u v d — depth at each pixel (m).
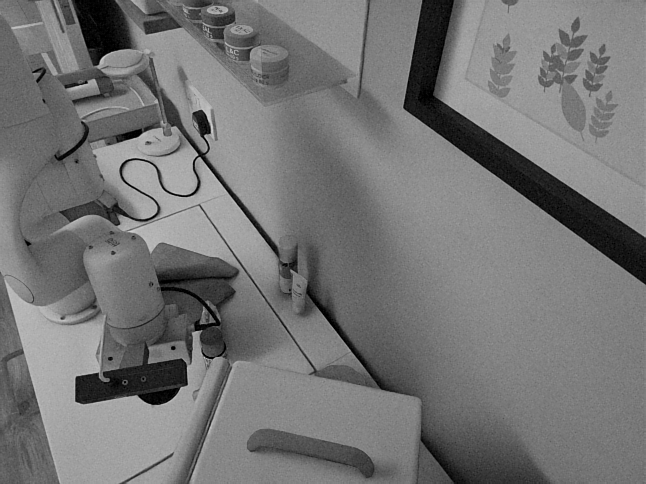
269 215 1.021
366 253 0.719
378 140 0.582
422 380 0.723
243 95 0.888
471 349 0.585
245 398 0.521
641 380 0.398
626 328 0.391
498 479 0.648
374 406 0.522
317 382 0.538
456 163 0.484
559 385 0.481
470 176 0.474
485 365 0.574
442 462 0.773
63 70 2.135
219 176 1.230
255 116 0.878
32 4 3.684
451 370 0.643
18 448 1.449
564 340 0.453
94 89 1.356
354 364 0.847
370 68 0.542
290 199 0.889
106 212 1.075
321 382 0.538
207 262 0.958
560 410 0.494
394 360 0.778
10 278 0.557
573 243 0.403
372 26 0.512
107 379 0.543
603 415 0.447
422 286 0.624
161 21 0.766
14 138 0.520
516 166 0.388
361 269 0.753
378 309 0.756
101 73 1.418
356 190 0.673
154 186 1.149
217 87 0.989
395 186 0.589
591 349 0.430
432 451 0.788
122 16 1.456
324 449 0.459
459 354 0.612
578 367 0.451
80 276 0.594
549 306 0.452
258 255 1.013
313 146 0.731
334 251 0.812
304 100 0.700
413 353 0.714
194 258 0.990
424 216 0.563
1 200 0.521
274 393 0.527
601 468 0.476
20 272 0.544
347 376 0.822
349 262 0.780
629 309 0.382
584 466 0.496
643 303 0.370
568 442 0.502
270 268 0.990
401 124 0.534
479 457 0.668
